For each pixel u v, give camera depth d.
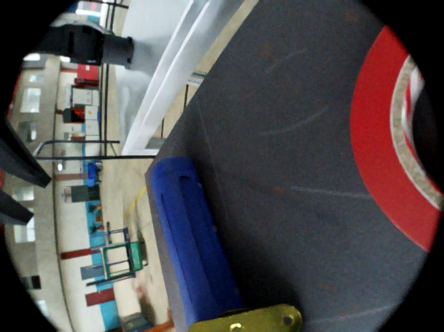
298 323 0.081
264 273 0.101
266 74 0.093
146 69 0.306
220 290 0.108
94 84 13.051
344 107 0.065
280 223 0.091
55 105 15.359
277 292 0.094
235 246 0.120
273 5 0.085
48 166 13.271
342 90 0.065
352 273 0.065
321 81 0.071
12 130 0.074
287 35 0.081
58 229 13.400
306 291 0.081
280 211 0.091
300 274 0.083
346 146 0.066
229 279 0.113
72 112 12.995
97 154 12.374
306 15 0.072
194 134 0.154
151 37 0.282
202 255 0.115
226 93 0.118
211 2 0.186
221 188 0.129
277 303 0.094
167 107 0.365
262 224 0.101
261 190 0.100
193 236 0.117
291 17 0.078
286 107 0.085
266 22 0.089
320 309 0.075
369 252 0.060
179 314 0.210
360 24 0.056
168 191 0.128
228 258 0.127
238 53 0.107
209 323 0.089
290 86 0.082
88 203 14.489
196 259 0.111
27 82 15.456
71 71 18.258
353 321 0.063
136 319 4.562
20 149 0.074
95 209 15.341
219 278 0.112
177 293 0.208
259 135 0.099
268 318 0.084
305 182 0.080
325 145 0.072
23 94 14.964
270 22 0.087
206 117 0.138
